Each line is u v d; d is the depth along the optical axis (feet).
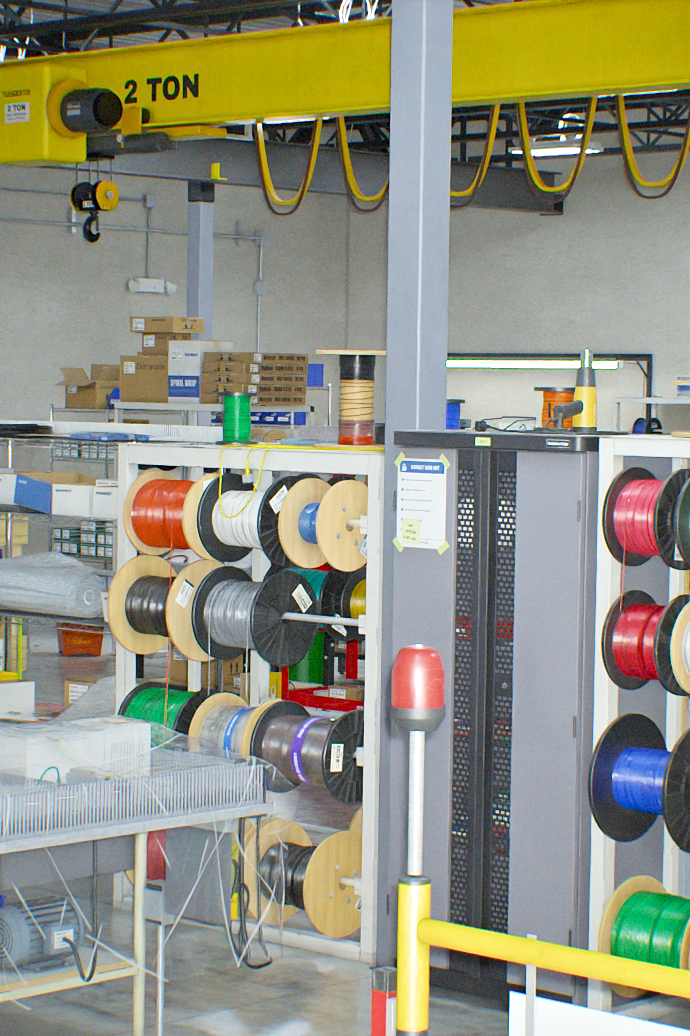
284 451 27.696
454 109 57.509
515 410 73.924
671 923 23.371
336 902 27.325
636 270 70.917
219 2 41.940
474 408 74.953
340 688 44.325
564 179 72.517
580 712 24.326
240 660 47.172
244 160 63.085
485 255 74.526
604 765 23.750
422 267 26.219
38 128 44.281
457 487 25.263
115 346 71.625
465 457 25.182
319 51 41.702
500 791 24.995
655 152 65.784
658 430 68.961
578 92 37.904
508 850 24.946
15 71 44.652
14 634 40.903
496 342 74.333
